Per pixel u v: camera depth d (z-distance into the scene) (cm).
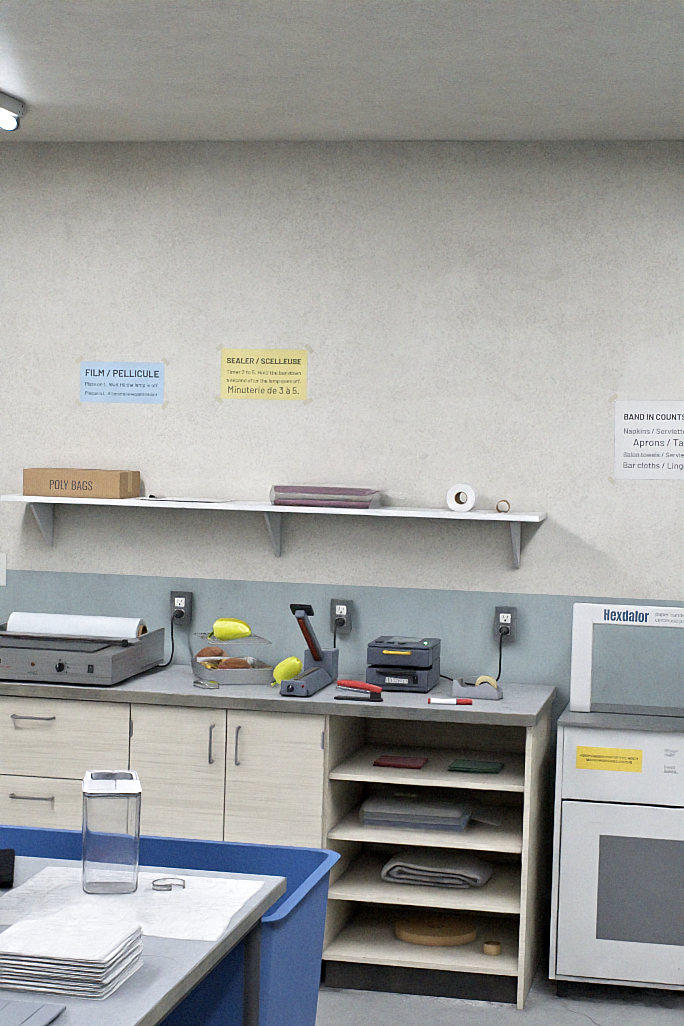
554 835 592.2
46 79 541.3
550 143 631.4
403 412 644.9
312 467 652.0
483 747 642.7
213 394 658.0
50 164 666.4
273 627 657.1
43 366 670.0
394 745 647.3
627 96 541.5
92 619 645.5
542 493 636.6
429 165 639.8
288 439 653.3
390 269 643.8
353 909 641.5
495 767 601.2
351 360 647.8
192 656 663.3
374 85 535.6
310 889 394.7
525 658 640.0
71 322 667.2
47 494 646.2
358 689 591.4
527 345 635.6
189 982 298.5
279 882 357.7
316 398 650.8
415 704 586.9
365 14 442.1
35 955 284.9
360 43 476.3
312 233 648.7
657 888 585.3
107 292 664.2
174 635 664.3
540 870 621.5
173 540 663.0
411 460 645.0
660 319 626.5
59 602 672.3
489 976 589.0
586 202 629.8
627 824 586.3
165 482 662.7
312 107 576.6
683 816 582.8
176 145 657.0
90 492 643.1
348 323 647.5
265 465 655.3
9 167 669.5
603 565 633.5
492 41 469.1
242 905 339.5
